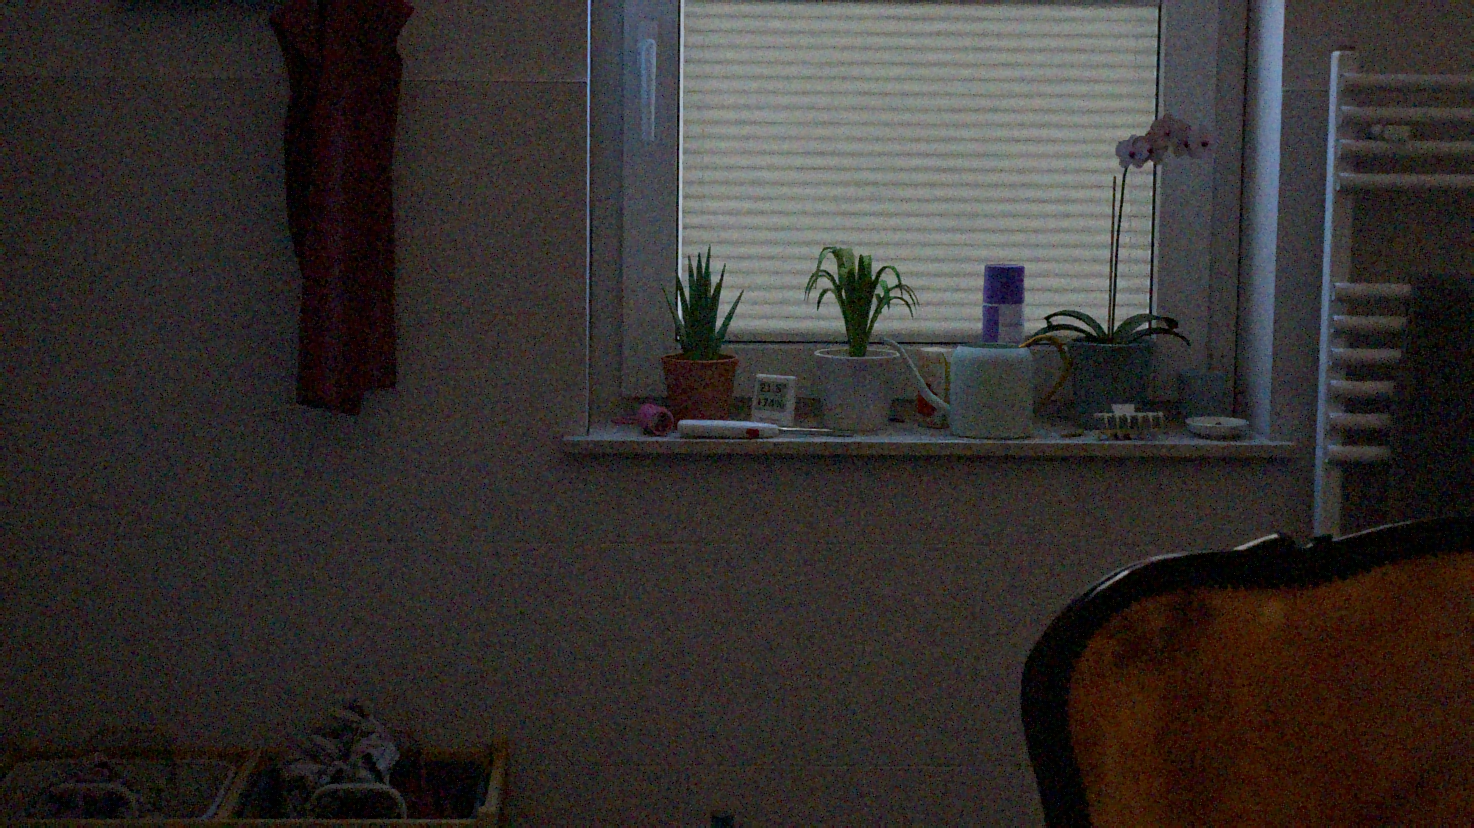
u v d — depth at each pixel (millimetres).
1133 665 2557
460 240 3638
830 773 3748
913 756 3749
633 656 3718
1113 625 2555
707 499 3694
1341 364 3606
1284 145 3658
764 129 3863
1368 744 2530
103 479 3663
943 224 3883
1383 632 2538
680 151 3872
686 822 3751
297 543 3683
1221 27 3854
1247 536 3725
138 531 3674
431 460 3675
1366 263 3682
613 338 3883
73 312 3634
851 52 3848
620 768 3738
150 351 3643
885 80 3848
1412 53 3658
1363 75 3557
